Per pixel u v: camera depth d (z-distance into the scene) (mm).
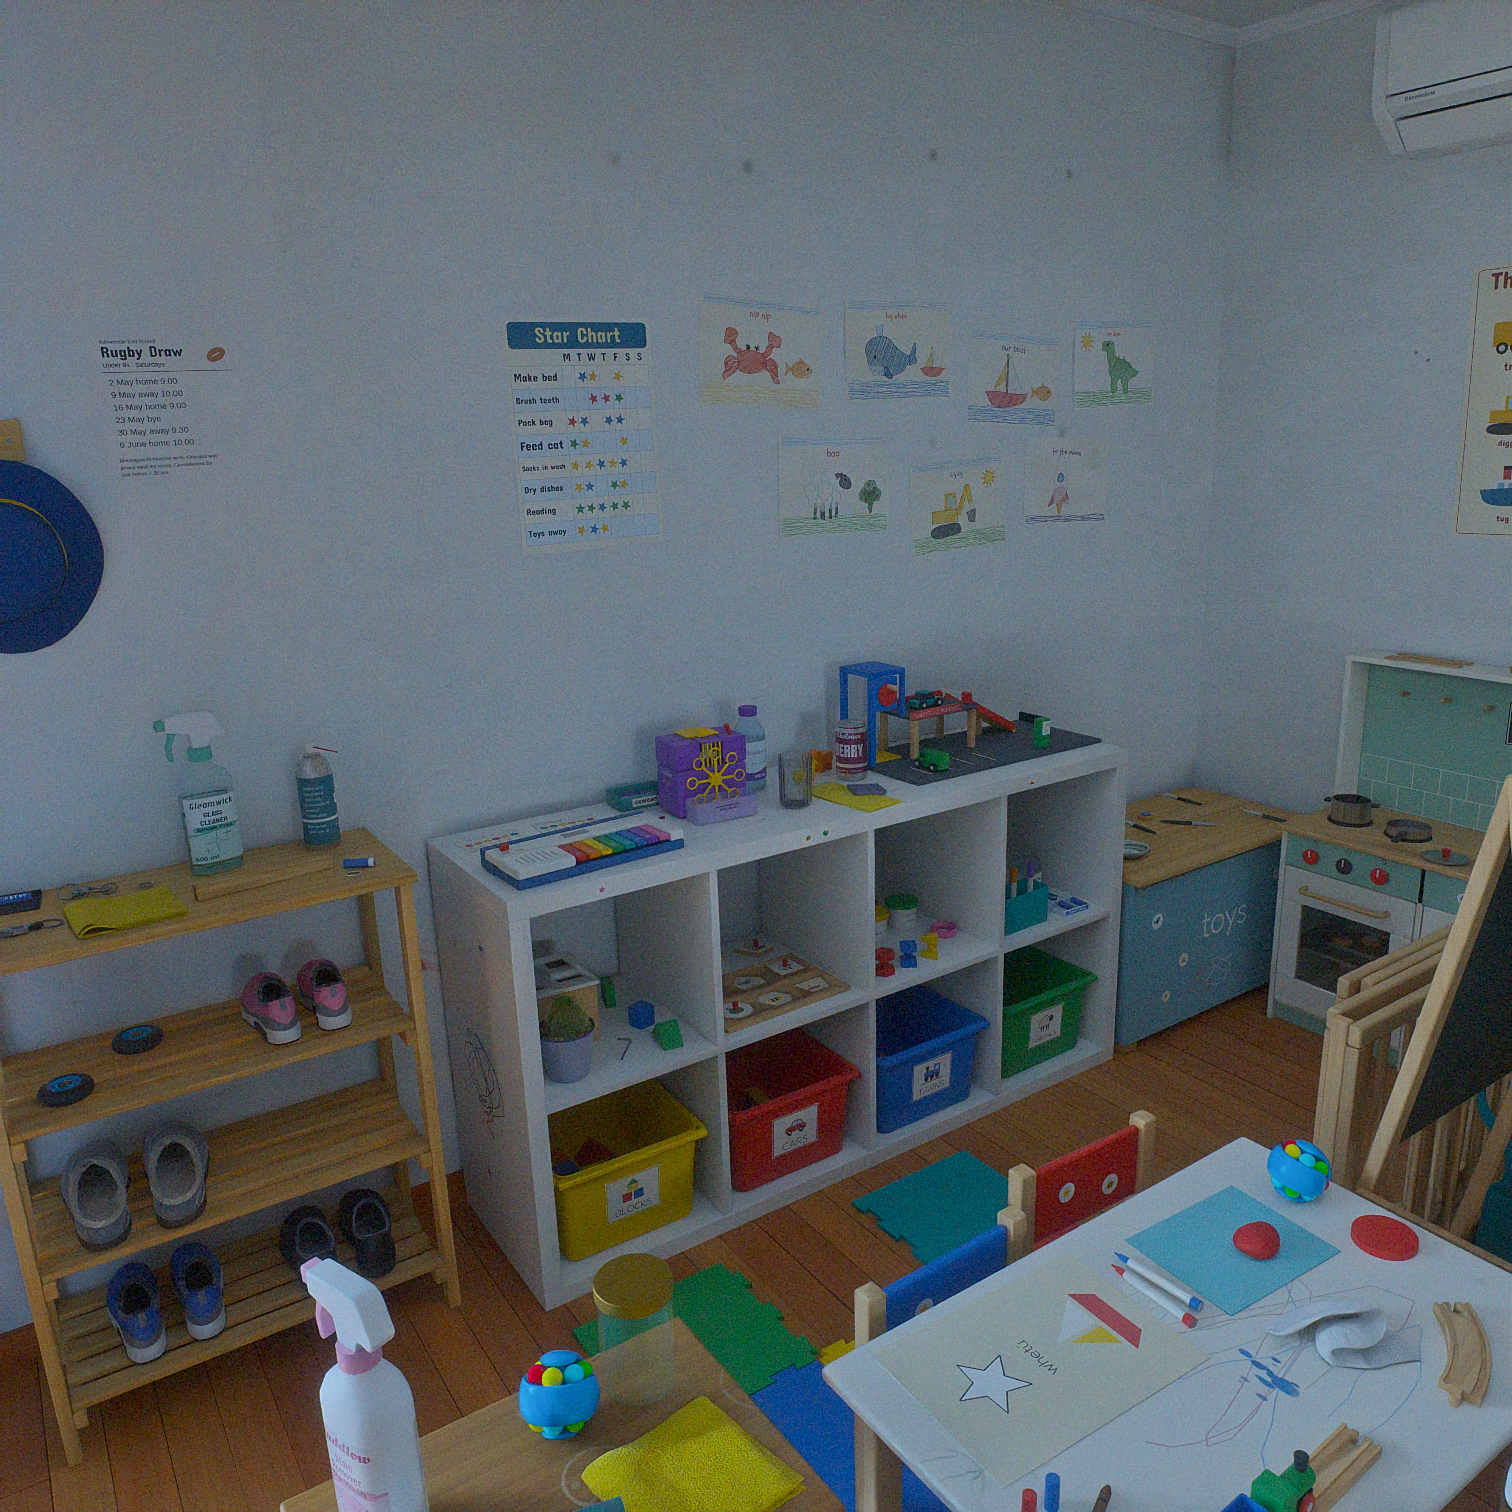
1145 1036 2891
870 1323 1351
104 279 1756
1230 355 3163
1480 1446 1141
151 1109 2028
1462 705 2783
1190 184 3001
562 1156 2396
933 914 2720
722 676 2505
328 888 1828
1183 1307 1343
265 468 1932
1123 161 2857
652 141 2189
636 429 2283
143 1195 1888
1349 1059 1768
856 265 2490
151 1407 1885
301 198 1882
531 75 2043
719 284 2323
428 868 2224
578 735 2345
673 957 2267
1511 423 2615
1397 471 2846
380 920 2192
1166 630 3289
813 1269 2166
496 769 2262
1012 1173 1572
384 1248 2029
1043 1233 1612
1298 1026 2980
